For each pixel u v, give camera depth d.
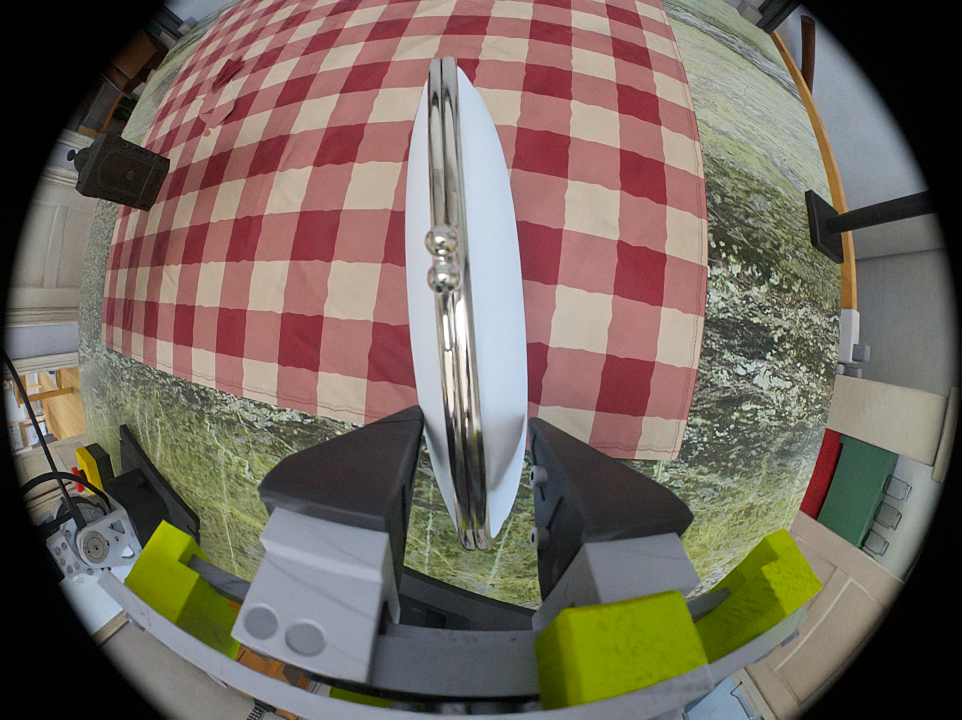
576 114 0.171
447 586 0.203
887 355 0.777
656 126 0.169
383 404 0.194
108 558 0.101
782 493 0.192
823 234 0.156
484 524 0.081
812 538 0.745
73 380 1.226
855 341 0.242
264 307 0.191
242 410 0.200
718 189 0.172
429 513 0.201
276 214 0.185
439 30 0.165
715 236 0.176
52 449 0.632
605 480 0.067
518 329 0.102
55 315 0.548
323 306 0.190
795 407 0.185
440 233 0.060
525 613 0.200
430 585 0.198
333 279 0.188
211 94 0.171
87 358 0.211
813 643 0.375
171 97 0.170
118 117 0.679
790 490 0.192
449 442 0.080
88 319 0.205
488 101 0.173
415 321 0.096
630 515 0.053
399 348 0.190
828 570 0.555
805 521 0.840
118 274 0.195
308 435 0.199
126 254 0.192
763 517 0.195
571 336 0.186
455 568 0.205
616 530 0.050
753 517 0.195
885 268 0.737
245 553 0.216
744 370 0.184
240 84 0.171
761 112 0.158
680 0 0.141
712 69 0.156
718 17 0.139
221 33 0.158
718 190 0.172
